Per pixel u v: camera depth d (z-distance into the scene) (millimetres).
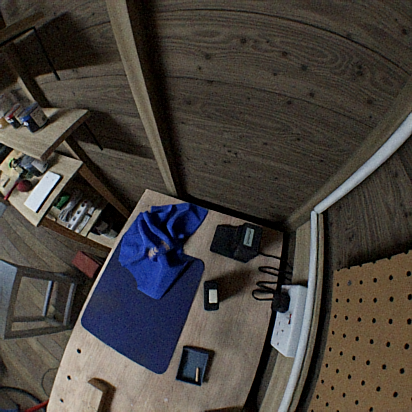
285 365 240
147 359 360
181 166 560
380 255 189
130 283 477
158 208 615
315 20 142
